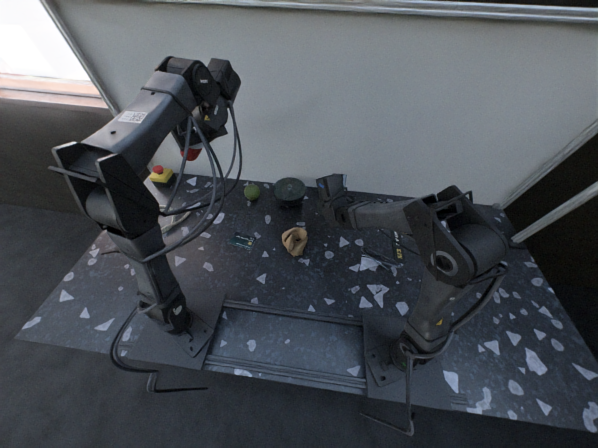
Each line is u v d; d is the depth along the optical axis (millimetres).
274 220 822
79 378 1166
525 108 600
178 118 346
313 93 640
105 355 1233
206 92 381
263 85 640
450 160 755
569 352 570
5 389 1132
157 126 314
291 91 643
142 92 327
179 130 450
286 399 1130
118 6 538
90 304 620
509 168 750
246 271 692
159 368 1200
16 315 1353
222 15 527
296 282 673
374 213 396
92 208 301
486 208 882
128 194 294
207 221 812
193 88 360
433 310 347
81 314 603
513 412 493
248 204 869
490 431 1070
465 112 628
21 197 1774
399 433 1059
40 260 1586
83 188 300
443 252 279
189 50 594
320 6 478
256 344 566
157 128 315
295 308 624
